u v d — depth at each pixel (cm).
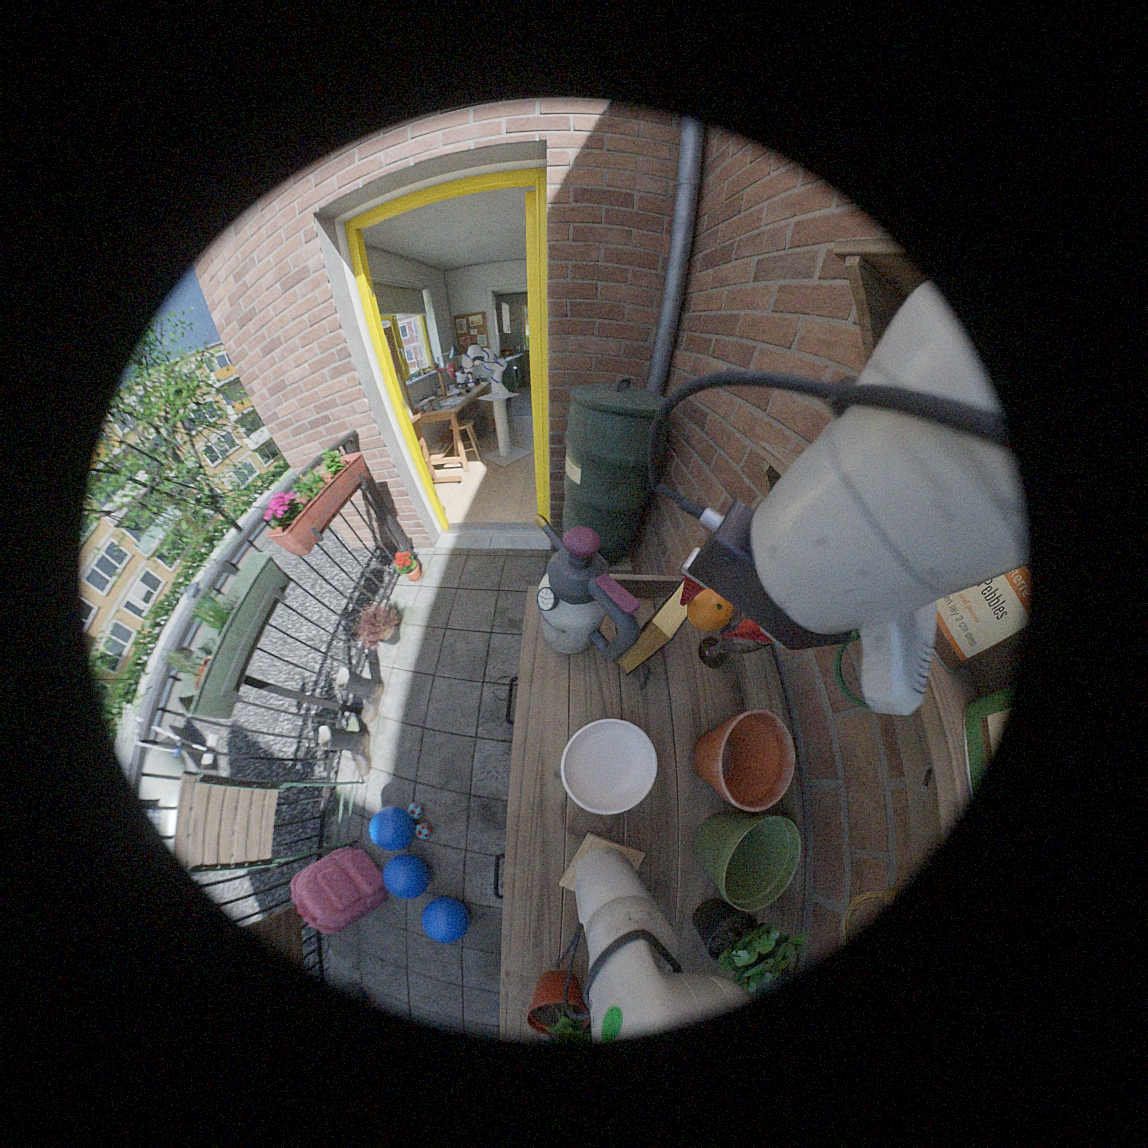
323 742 68.7
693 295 45.0
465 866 62.0
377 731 99.2
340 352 62.5
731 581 11.9
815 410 23.0
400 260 100.3
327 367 66.3
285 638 125.1
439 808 79.2
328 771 71.2
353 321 57.9
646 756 32.1
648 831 25.7
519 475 243.2
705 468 62.1
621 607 24.7
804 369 22.2
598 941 7.3
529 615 51.3
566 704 40.3
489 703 114.7
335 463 80.9
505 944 12.2
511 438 306.1
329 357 62.7
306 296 36.0
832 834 10.7
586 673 43.8
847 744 15.7
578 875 19.6
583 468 81.6
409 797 80.4
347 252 32.8
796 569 6.0
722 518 11.1
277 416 77.3
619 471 76.4
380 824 57.6
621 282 51.0
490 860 65.3
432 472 222.6
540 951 11.6
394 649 129.6
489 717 110.2
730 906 11.9
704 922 11.1
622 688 41.9
